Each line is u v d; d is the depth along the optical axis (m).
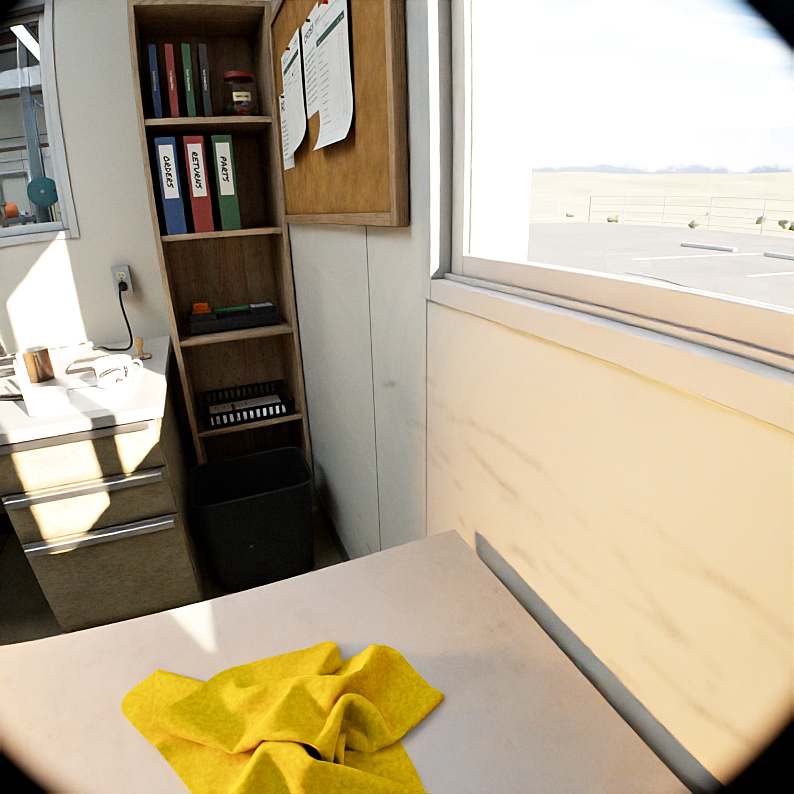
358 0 0.680
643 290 0.368
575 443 0.445
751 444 0.283
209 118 1.331
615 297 0.397
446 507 0.746
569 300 0.440
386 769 0.356
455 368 0.641
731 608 0.307
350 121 0.782
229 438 1.984
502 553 0.606
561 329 0.424
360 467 1.201
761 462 0.277
